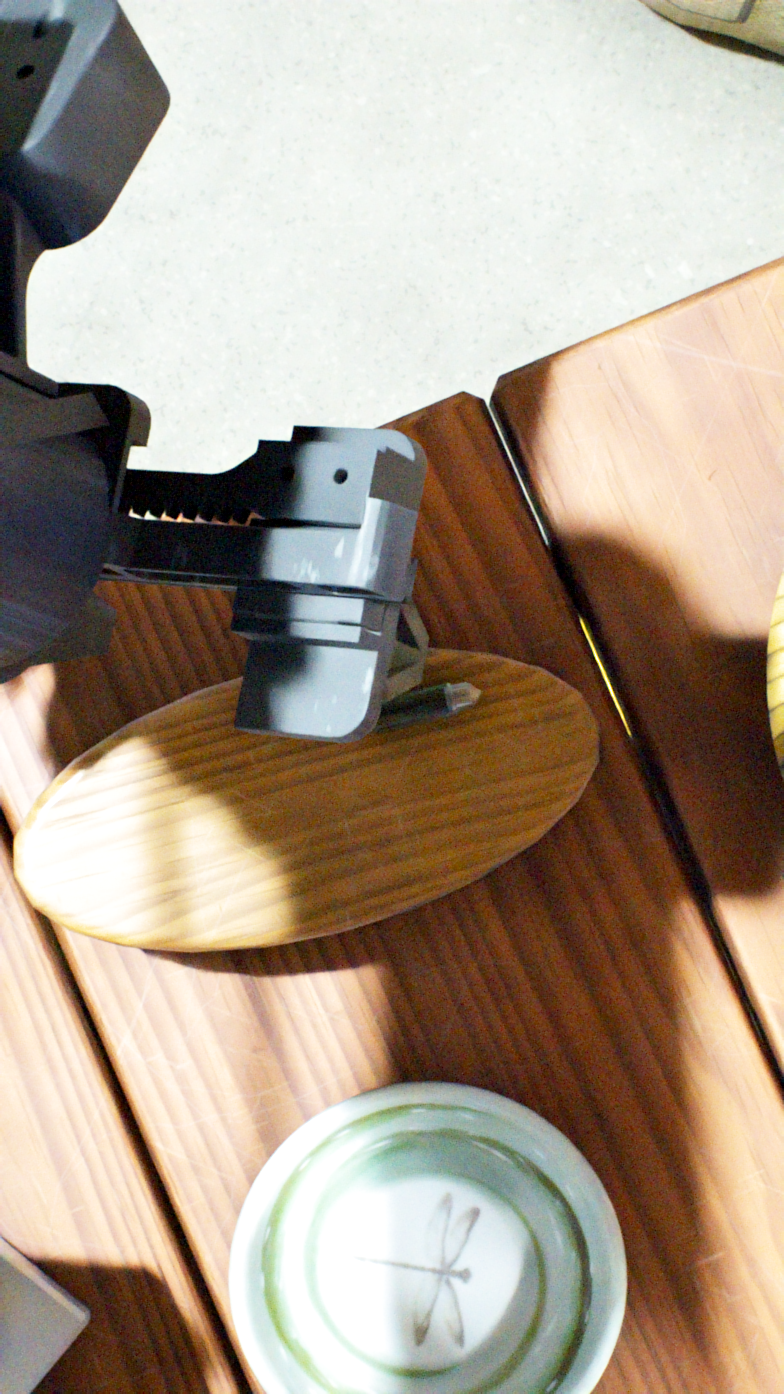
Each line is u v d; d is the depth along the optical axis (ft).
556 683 2.685
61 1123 2.830
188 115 4.551
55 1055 2.830
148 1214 2.829
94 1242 2.829
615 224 4.548
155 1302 2.828
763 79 4.549
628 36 4.550
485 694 2.681
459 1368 2.797
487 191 4.549
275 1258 2.784
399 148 4.550
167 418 4.548
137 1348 2.828
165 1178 2.838
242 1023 2.830
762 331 2.834
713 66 4.550
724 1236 2.827
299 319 4.548
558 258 4.548
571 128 4.549
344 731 2.133
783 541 2.832
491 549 2.833
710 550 2.832
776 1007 2.829
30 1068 2.830
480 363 4.547
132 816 2.681
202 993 2.831
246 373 4.548
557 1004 2.829
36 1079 2.830
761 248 4.547
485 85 4.550
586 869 2.830
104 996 2.831
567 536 2.834
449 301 4.548
